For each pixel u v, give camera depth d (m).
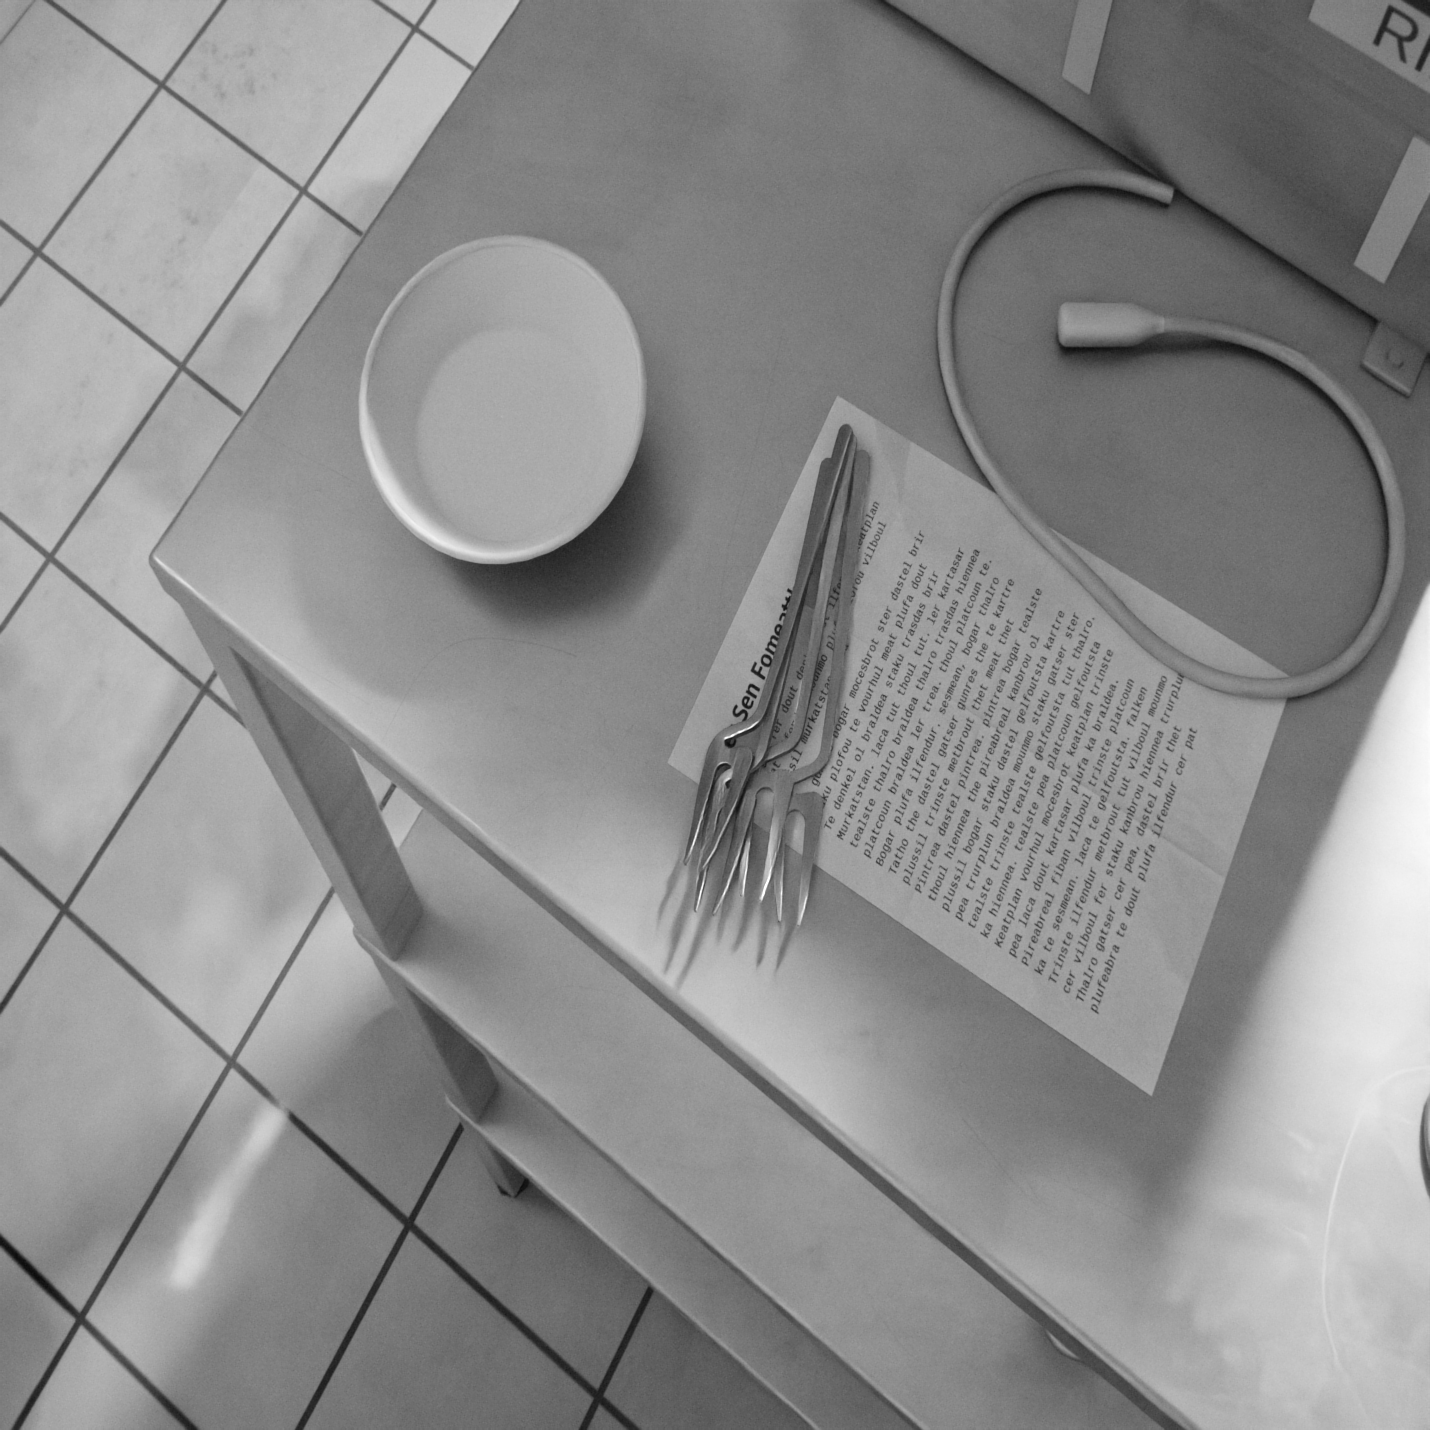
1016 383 0.585
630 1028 0.858
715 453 0.576
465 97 0.625
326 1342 1.346
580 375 0.579
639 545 0.565
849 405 0.582
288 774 0.683
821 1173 0.834
